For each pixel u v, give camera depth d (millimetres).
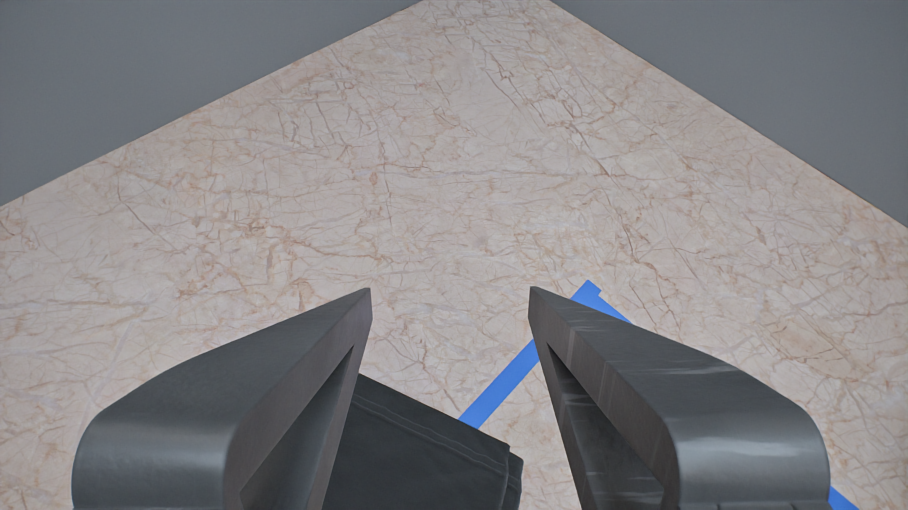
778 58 611
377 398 416
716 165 628
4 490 356
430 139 587
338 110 592
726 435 70
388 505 372
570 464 115
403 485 381
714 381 82
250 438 75
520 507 396
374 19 680
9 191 469
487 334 469
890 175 598
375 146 571
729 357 490
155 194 501
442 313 474
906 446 465
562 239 537
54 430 380
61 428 382
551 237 537
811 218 603
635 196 583
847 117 596
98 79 466
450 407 430
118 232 474
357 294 136
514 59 684
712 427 71
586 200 570
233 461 70
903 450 462
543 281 507
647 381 83
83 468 68
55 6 405
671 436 70
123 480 68
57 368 404
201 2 492
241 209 505
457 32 699
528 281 505
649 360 91
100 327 425
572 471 114
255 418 77
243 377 85
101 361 411
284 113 579
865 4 530
